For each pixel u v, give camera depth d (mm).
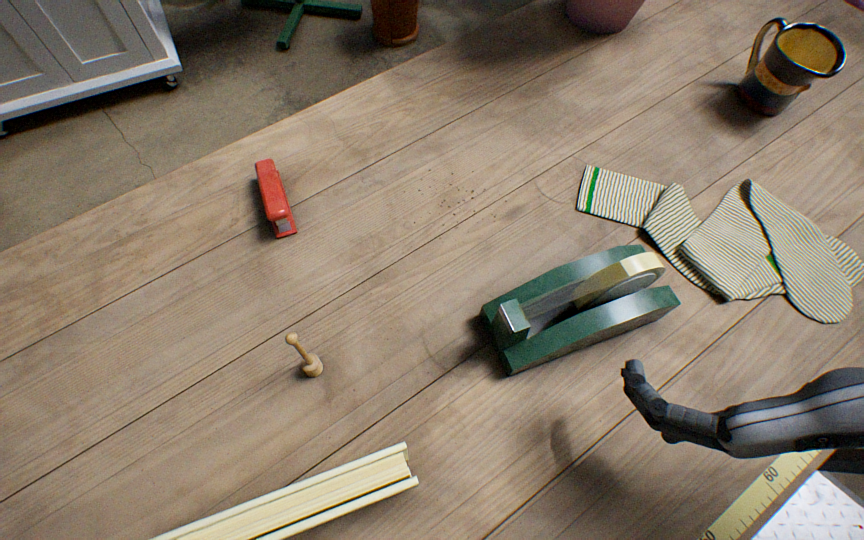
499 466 469
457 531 442
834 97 713
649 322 534
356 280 564
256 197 620
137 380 506
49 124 1689
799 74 619
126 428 483
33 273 566
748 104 695
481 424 487
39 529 441
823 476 1023
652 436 483
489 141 667
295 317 541
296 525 285
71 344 525
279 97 1758
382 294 555
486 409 494
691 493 458
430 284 562
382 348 525
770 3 818
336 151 657
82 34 1510
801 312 546
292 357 519
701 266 559
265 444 477
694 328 538
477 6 2018
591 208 610
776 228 586
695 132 677
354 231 596
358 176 637
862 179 639
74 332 531
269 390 502
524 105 701
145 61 1660
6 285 558
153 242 587
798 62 668
